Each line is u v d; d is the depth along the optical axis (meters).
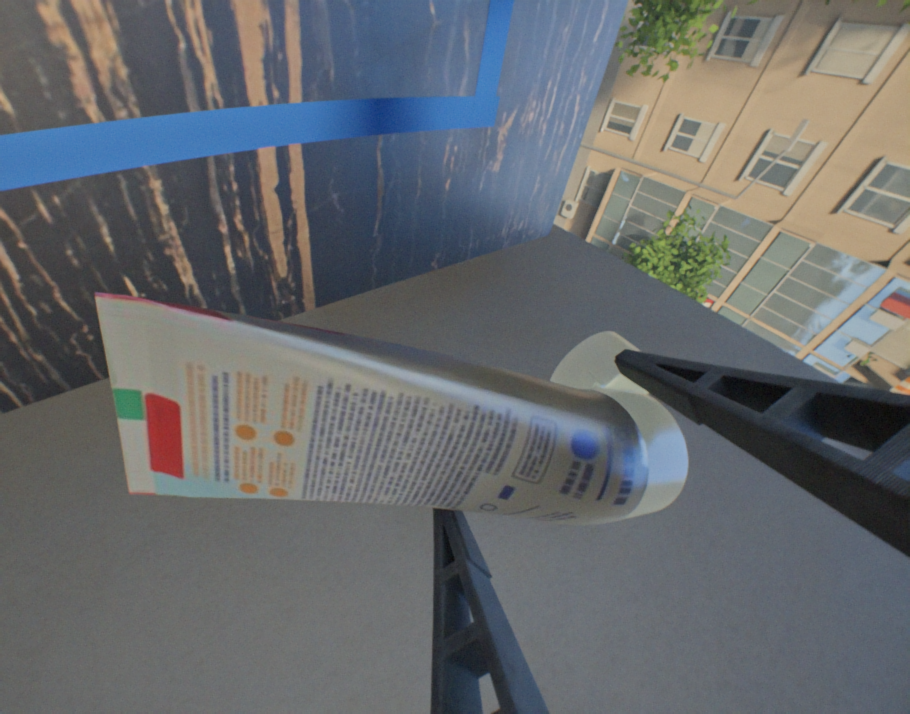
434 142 0.367
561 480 0.074
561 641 0.254
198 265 0.313
